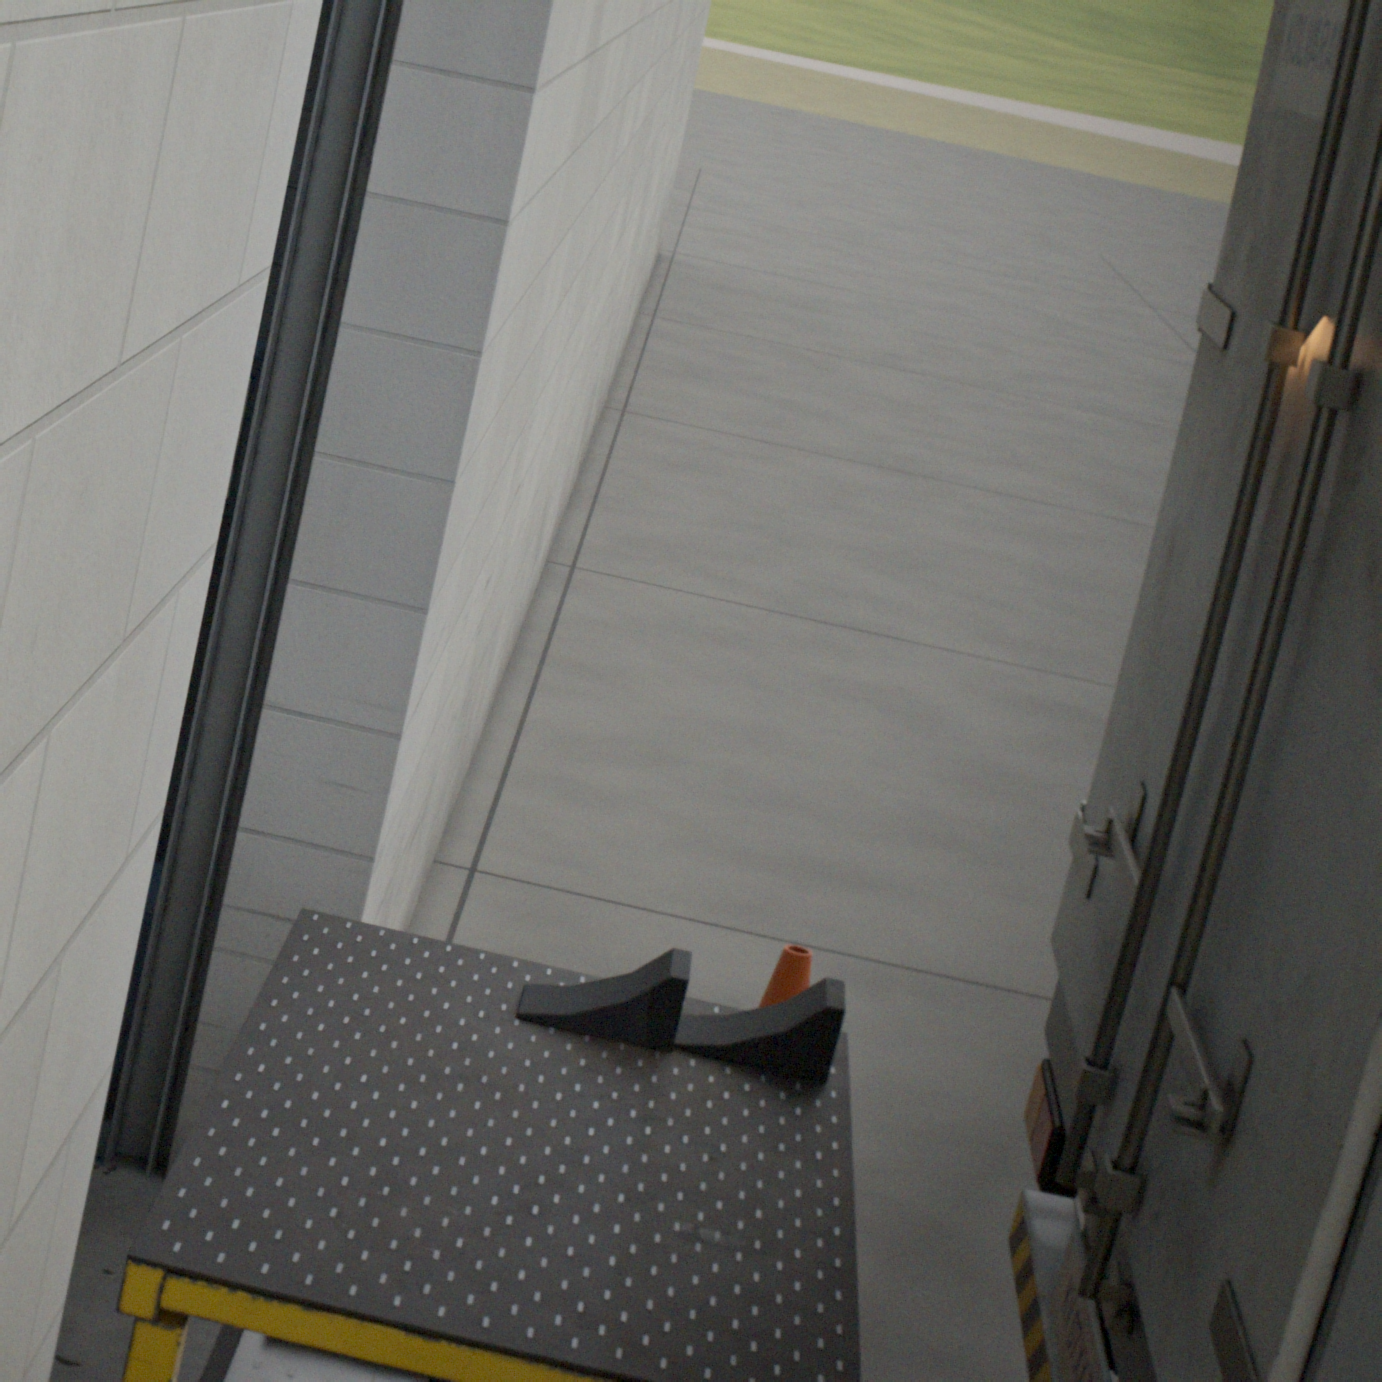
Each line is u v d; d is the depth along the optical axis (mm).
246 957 5117
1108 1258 3422
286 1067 3773
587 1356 3139
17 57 1376
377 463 4965
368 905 5134
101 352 1724
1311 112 3816
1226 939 3280
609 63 7183
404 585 4983
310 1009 3975
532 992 4150
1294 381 3589
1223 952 3279
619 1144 3711
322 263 5004
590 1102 3828
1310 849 2984
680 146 19916
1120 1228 3616
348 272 4998
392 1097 3737
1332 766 2971
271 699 5050
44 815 1867
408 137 4886
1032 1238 4284
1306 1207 2658
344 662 5019
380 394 4949
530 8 4822
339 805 5052
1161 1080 3385
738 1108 3889
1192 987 3399
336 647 5018
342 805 5051
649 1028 4041
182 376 2019
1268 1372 2638
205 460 2200
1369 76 3489
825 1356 3223
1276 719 3285
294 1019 3934
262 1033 3868
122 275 1736
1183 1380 2955
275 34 2094
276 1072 3752
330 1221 3360
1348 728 2940
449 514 4957
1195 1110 3047
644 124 10969
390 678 5008
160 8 1676
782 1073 4034
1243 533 3614
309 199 4994
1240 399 3925
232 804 5153
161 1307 3197
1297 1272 2630
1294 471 3479
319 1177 3470
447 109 4868
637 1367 3131
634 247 13319
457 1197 3480
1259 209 4067
